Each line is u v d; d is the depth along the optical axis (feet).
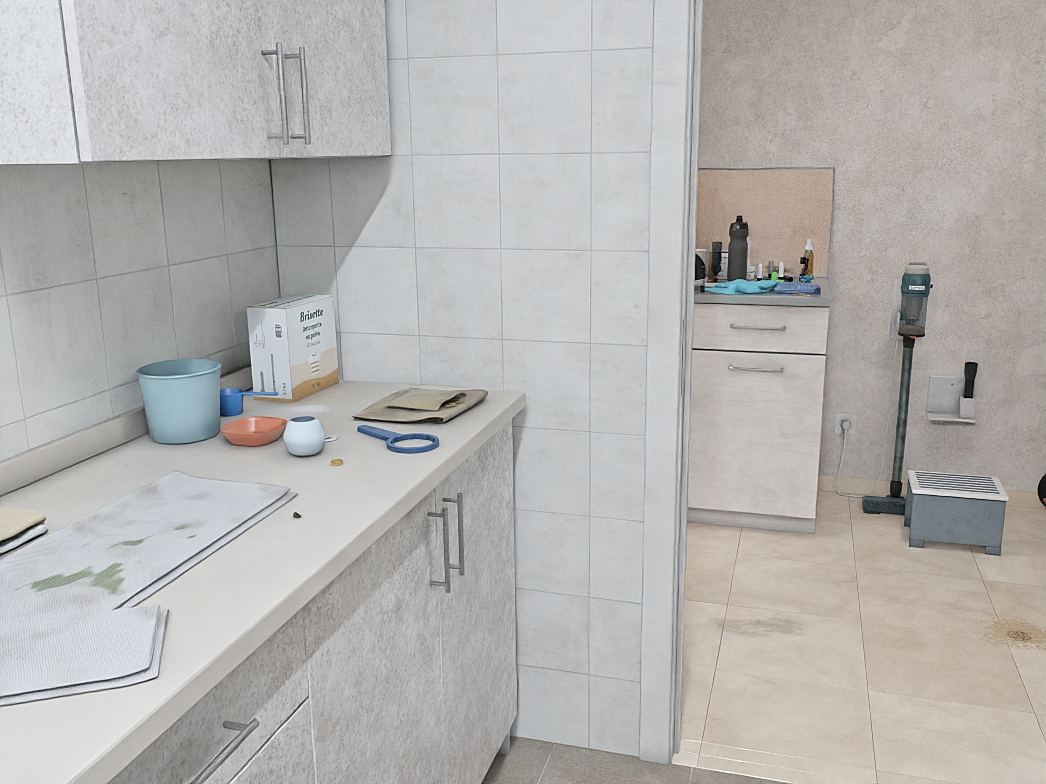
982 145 11.570
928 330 12.248
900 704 8.101
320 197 7.094
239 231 6.815
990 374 12.160
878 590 10.179
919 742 7.583
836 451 12.952
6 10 3.782
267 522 4.440
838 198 12.182
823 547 11.288
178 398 5.561
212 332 6.571
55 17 3.726
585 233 6.584
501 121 6.567
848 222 12.215
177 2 4.293
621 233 6.513
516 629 7.492
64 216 5.205
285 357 6.485
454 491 5.766
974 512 10.953
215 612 3.575
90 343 5.450
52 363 5.182
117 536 4.218
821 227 12.280
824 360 10.948
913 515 11.160
